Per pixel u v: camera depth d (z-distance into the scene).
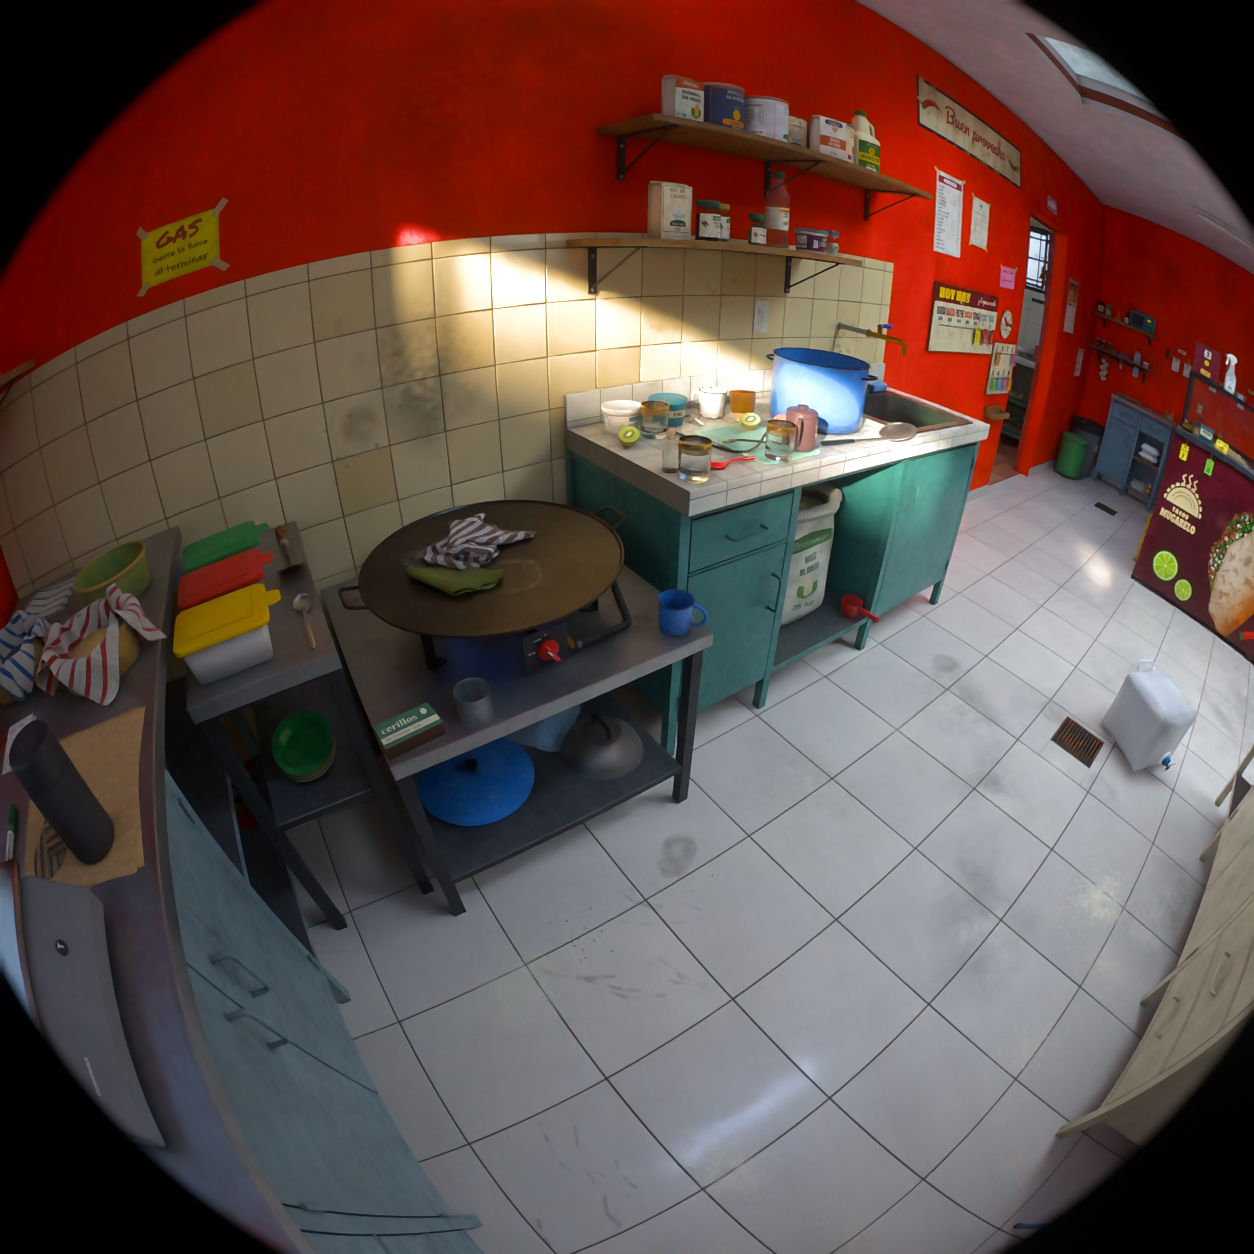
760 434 1.641
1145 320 3.293
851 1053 1.045
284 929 0.909
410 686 1.154
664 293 1.623
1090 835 1.463
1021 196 2.388
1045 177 2.446
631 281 1.544
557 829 1.403
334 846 1.475
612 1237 0.691
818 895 1.411
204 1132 0.231
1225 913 0.764
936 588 2.484
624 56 1.108
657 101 1.245
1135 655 2.225
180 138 0.635
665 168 1.391
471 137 1.074
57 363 0.731
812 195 1.702
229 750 0.889
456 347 1.372
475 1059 1.037
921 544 2.145
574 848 1.538
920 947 1.255
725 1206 0.754
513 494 1.692
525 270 1.360
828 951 1.275
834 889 1.423
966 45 1.308
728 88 1.160
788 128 1.338
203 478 1.135
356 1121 0.599
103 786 0.515
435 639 1.281
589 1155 0.865
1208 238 2.057
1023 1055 0.943
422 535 1.370
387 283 1.181
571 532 1.380
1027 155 2.241
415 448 1.448
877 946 1.273
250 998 0.555
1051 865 1.400
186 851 0.606
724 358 1.874
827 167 1.486
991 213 2.303
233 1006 0.487
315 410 1.239
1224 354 2.707
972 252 2.363
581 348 1.575
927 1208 0.654
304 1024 0.695
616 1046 1.089
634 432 1.516
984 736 1.860
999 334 2.869
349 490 1.394
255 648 0.861
